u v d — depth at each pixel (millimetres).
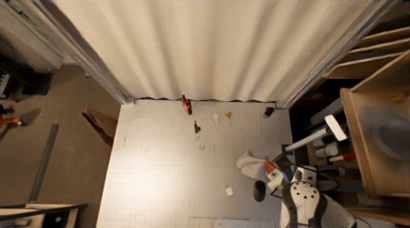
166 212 957
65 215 1428
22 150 1793
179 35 686
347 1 531
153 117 1138
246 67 848
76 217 1589
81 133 1847
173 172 1025
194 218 931
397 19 917
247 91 1051
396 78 940
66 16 621
